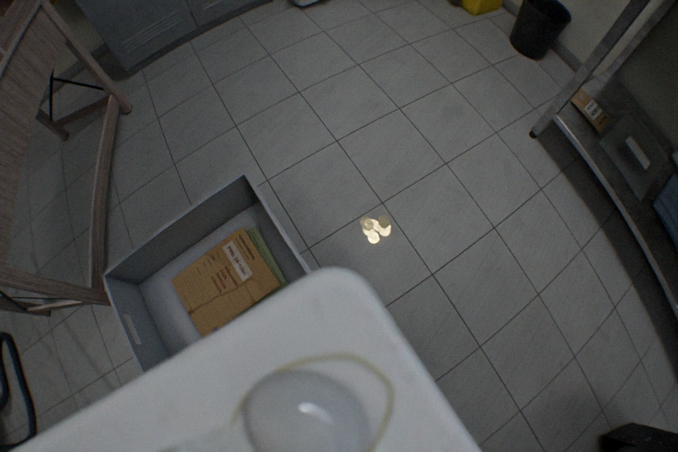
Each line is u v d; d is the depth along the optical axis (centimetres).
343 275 31.0
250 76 131.0
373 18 142.7
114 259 106.6
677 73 80.8
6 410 83.4
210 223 102.3
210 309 96.4
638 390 87.1
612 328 96.1
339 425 23.4
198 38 141.7
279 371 28.1
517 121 123.4
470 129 121.6
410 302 102.0
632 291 100.1
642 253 104.8
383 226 108.6
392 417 26.7
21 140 60.4
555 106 99.3
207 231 105.3
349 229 109.5
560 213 110.7
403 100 125.7
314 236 108.9
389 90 127.3
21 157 60.6
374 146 119.0
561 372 92.6
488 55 135.6
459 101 125.9
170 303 100.4
